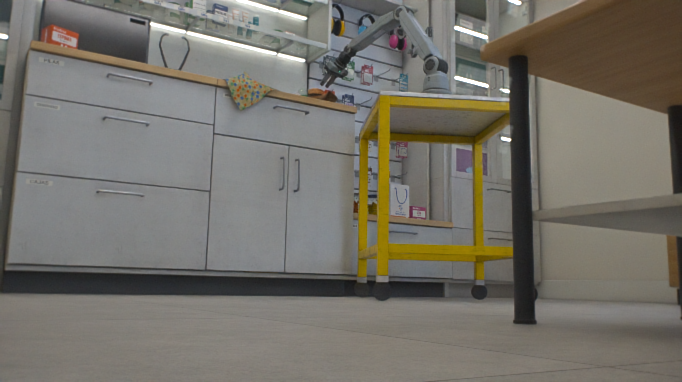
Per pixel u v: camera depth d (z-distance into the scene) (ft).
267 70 10.622
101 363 1.259
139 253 7.465
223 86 8.301
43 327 2.157
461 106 7.568
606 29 2.889
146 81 7.654
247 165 8.383
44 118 7.082
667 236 8.355
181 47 9.831
